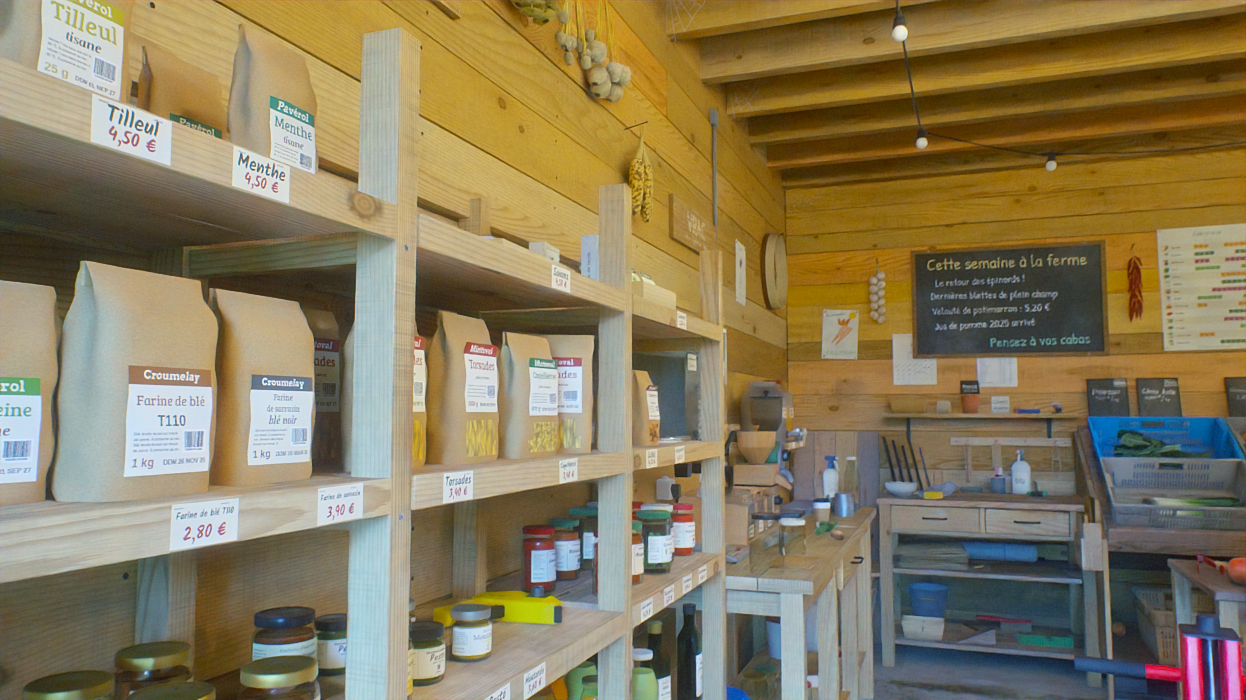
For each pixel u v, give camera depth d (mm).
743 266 4368
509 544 2013
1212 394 4663
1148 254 4821
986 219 5127
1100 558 4017
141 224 974
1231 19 3458
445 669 1268
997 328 5050
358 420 996
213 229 1001
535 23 2087
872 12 3488
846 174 5338
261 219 952
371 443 987
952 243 5184
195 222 964
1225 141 4651
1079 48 3643
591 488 2475
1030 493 4691
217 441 865
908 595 5117
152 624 1079
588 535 2067
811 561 2575
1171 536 3891
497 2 2035
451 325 1262
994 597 4956
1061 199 4995
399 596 983
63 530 613
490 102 1989
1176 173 4804
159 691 828
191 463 769
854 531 3293
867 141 4846
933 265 5200
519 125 2121
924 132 3800
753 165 4681
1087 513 4165
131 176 780
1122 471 4249
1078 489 4748
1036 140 4546
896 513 4589
